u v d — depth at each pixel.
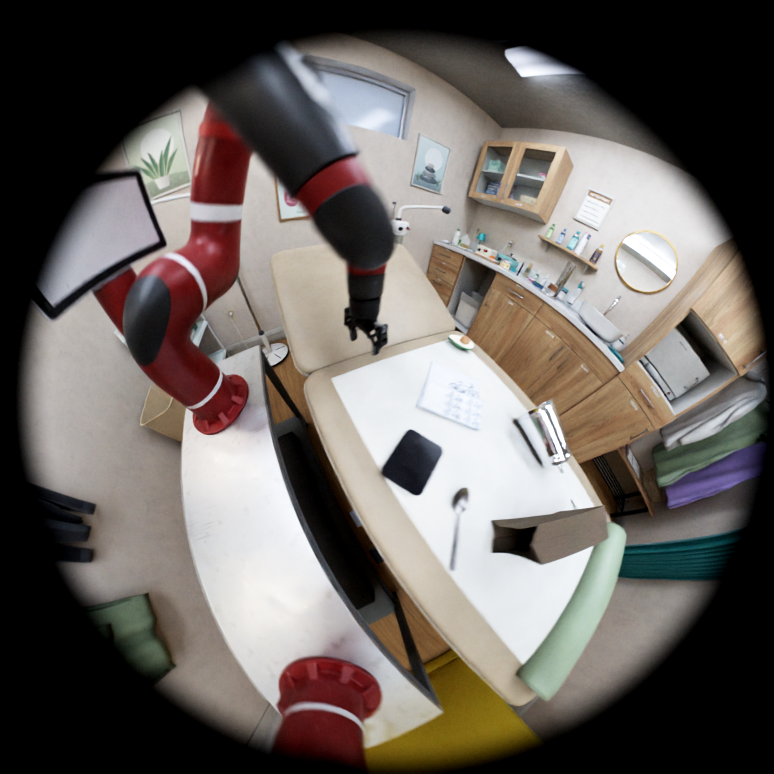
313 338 0.486
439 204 1.080
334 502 0.734
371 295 0.314
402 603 0.569
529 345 1.167
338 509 0.719
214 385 0.295
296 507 0.299
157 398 0.526
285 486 0.302
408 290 0.656
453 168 0.769
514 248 1.186
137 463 0.319
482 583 0.227
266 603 0.159
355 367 0.496
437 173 0.794
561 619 0.135
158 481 0.410
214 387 0.297
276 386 0.674
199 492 0.238
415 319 0.633
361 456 0.360
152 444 0.447
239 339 1.220
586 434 0.910
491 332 1.441
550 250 0.919
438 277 1.655
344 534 0.647
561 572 0.219
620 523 0.708
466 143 0.548
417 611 0.545
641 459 0.698
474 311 1.593
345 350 0.516
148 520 0.261
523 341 1.201
